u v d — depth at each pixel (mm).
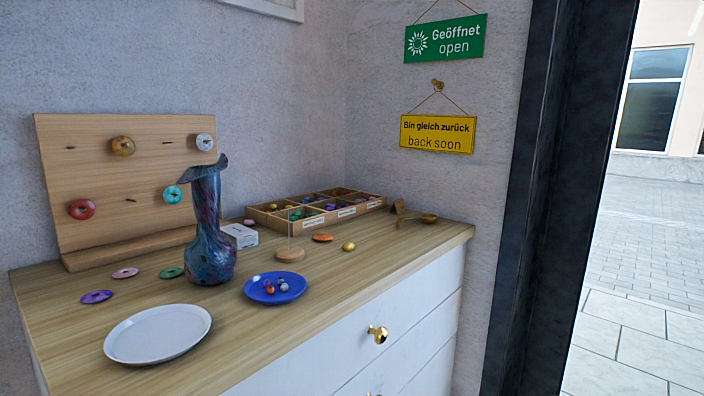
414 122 993
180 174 765
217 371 380
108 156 657
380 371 689
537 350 1073
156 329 443
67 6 598
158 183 734
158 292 540
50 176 597
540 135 798
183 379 368
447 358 975
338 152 1189
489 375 972
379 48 1046
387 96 1057
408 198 1069
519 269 881
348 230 845
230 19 821
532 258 971
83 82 634
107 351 391
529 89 785
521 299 957
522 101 799
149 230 737
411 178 1050
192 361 394
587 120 889
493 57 837
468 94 893
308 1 982
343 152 1208
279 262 658
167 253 685
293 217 824
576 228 947
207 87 809
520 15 784
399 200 1014
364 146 1149
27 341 582
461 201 955
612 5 818
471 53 855
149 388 354
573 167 928
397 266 653
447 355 970
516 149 825
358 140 1162
